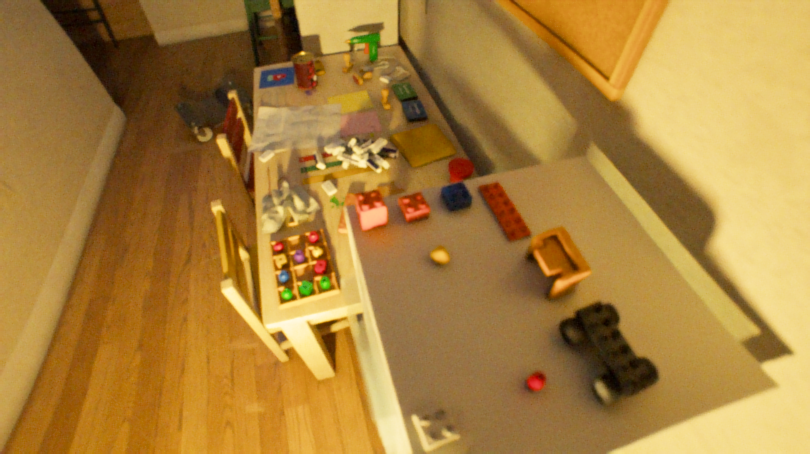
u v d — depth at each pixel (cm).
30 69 142.1
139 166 182.7
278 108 121.7
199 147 191.6
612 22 48.6
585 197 51.5
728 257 40.9
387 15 141.8
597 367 36.3
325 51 146.2
